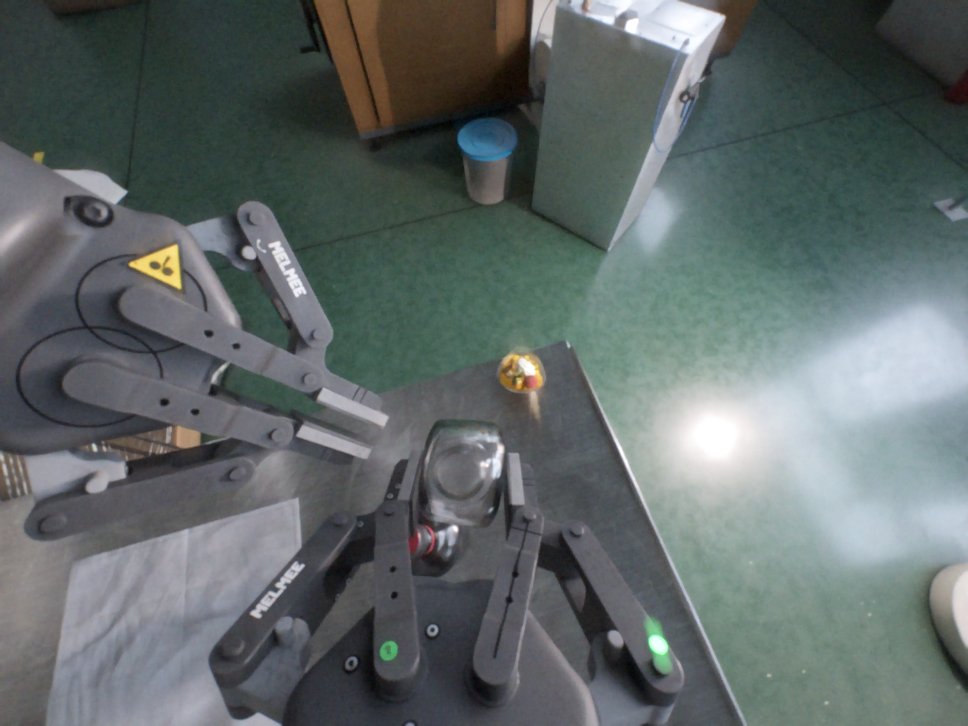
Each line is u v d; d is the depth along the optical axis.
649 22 1.152
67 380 0.111
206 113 2.360
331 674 0.106
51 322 0.113
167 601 0.552
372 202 2.013
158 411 0.127
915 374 1.536
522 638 0.116
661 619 0.526
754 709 1.126
